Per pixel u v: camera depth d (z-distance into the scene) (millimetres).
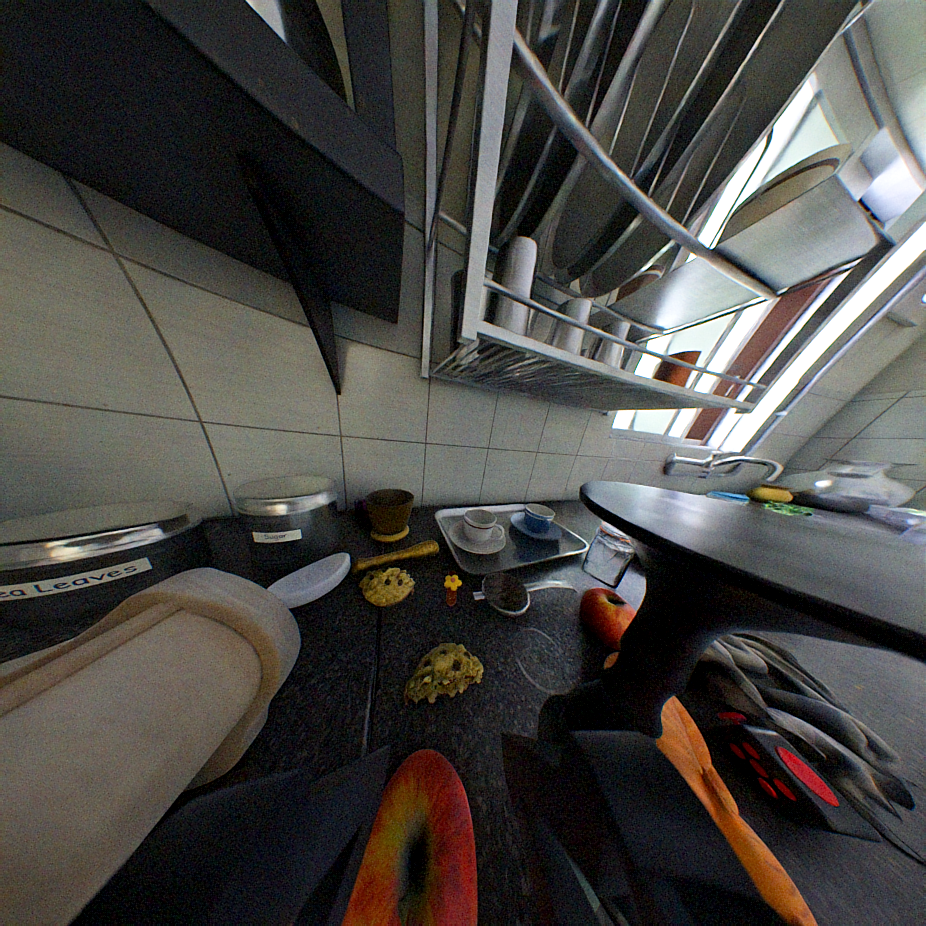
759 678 278
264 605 128
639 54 238
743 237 350
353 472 483
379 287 301
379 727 182
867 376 1298
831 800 186
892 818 216
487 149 168
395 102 346
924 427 1244
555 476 753
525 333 267
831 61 659
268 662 132
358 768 71
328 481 357
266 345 362
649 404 518
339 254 258
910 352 1281
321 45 244
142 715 98
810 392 1177
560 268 399
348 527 440
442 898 110
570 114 238
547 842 70
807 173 341
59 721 90
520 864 149
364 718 186
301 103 167
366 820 76
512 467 661
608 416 741
